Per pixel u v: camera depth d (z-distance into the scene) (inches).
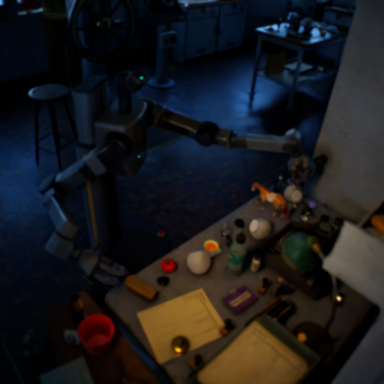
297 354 44.36
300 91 200.86
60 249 50.16
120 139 61.06
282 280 58.45
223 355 43.75
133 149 65.71
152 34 228.91
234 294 55.05
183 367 46.08
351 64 64.02
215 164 136.83
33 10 172.46
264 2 254.79
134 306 53.12
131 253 85.92
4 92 180.13
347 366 33.69
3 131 148.56
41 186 64.23
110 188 78.25
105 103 67.84
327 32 179.49
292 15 182.44
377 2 56.68
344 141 70.98
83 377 40.91
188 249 62.92
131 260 84.12
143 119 67.00
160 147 144.18
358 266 32.78
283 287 57.32
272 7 258.14
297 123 168.44
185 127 72.52
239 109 176.82
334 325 52.03
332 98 69.42
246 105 181.08
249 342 45.32
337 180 75.56
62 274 92.06
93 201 74.86
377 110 63.66
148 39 229.20
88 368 42.13
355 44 62.08
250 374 41.94
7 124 153.50
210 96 187.49
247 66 229.41
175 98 183.09
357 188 72.67
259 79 211.83
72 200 115.73
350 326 51.96
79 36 147.67
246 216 70.64
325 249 54.26
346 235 32.54
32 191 118.17
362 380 32.83
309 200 75.69
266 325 47.56
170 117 73.29
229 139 70.96
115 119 63.13
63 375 40.90
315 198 81.69
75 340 43.87
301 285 55.69
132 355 43.85
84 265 50.42
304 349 43.60
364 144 68.02
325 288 56.73
